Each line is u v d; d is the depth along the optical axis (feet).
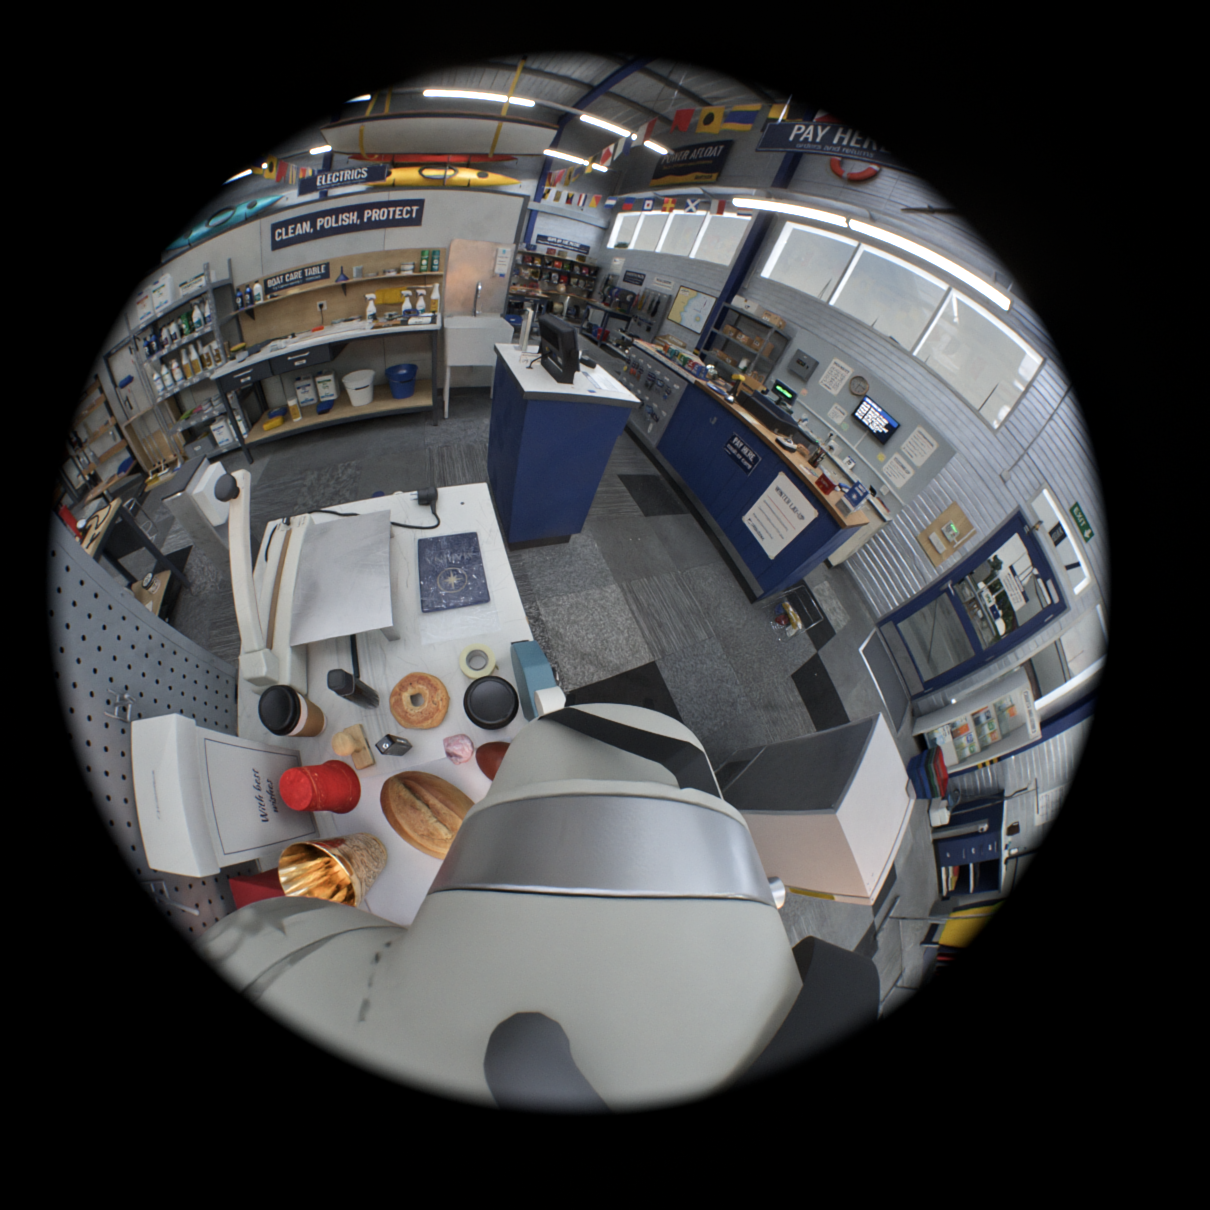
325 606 1.155
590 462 4.351
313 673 1.137
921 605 6.197
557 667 4.560
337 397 6.203
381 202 2.426
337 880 0.555
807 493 4.619
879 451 6.668
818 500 4.439
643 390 7.997
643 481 8.025
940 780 3.747
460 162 5.961
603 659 4.827
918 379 4.348
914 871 2.627
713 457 6.553
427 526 1.796
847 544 7.747
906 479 6.006
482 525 1.937
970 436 3.371
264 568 1.302
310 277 3.163
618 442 8.991
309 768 0.720
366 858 0.621
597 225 13.638
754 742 4.549
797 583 7.568
